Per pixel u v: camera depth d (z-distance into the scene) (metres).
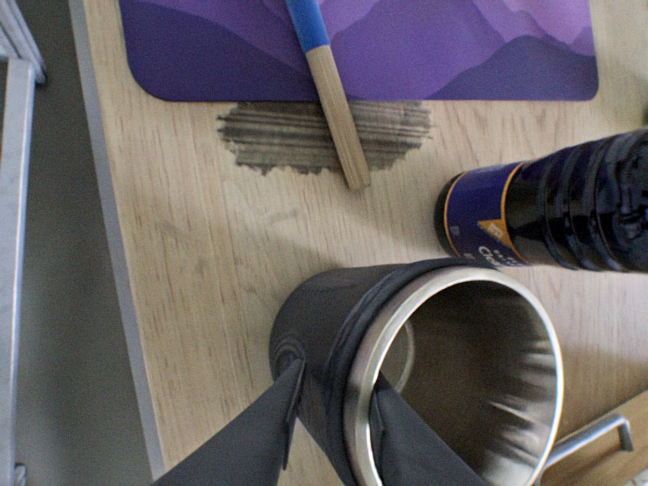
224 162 0.203
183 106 0.195
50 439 0.887
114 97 0.182
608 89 0.337
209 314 0.200
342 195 0.230
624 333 0.344
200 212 0.198
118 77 0.183
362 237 0.236
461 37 0.266
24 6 0.869
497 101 0.282
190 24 0.194
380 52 0.239
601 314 0.330
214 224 0.201
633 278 0.350
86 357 0.919
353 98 0.231
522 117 0.292
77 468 0.909
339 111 0.213
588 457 0.277
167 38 0.190
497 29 0.279
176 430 0.193
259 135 0.210
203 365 0.198
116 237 0.944
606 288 0.333
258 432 0.089
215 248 0.201
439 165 0.260
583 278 0.321
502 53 0.281
